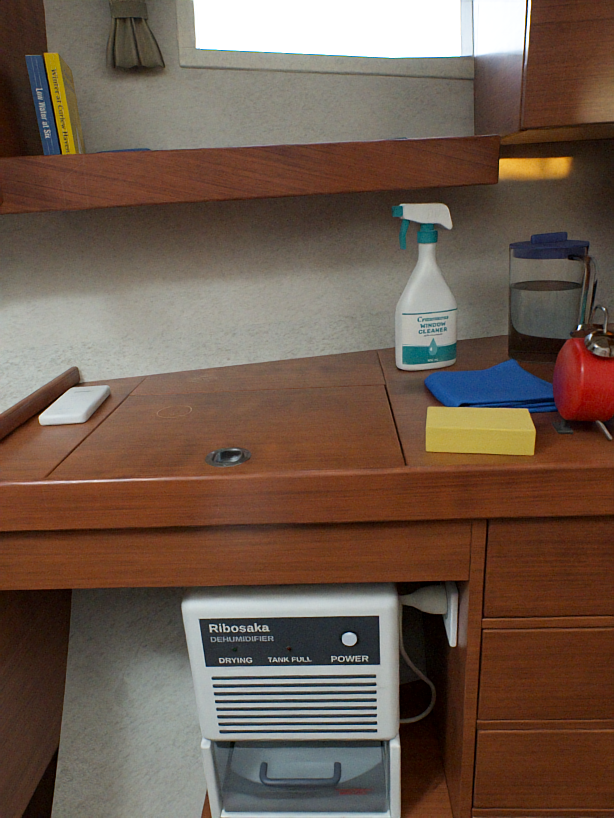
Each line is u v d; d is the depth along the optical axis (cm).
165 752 96.6
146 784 94.6
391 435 73.7
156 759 96.0
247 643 72.3
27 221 98.4
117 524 63.2
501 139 97.4
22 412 85.1
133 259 103.5
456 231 114.1
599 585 64.7
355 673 73.3
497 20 92.8
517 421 67.3
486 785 75.8
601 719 71.5
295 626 71.1
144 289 104.8
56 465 71.2
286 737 77.5
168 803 94.1
